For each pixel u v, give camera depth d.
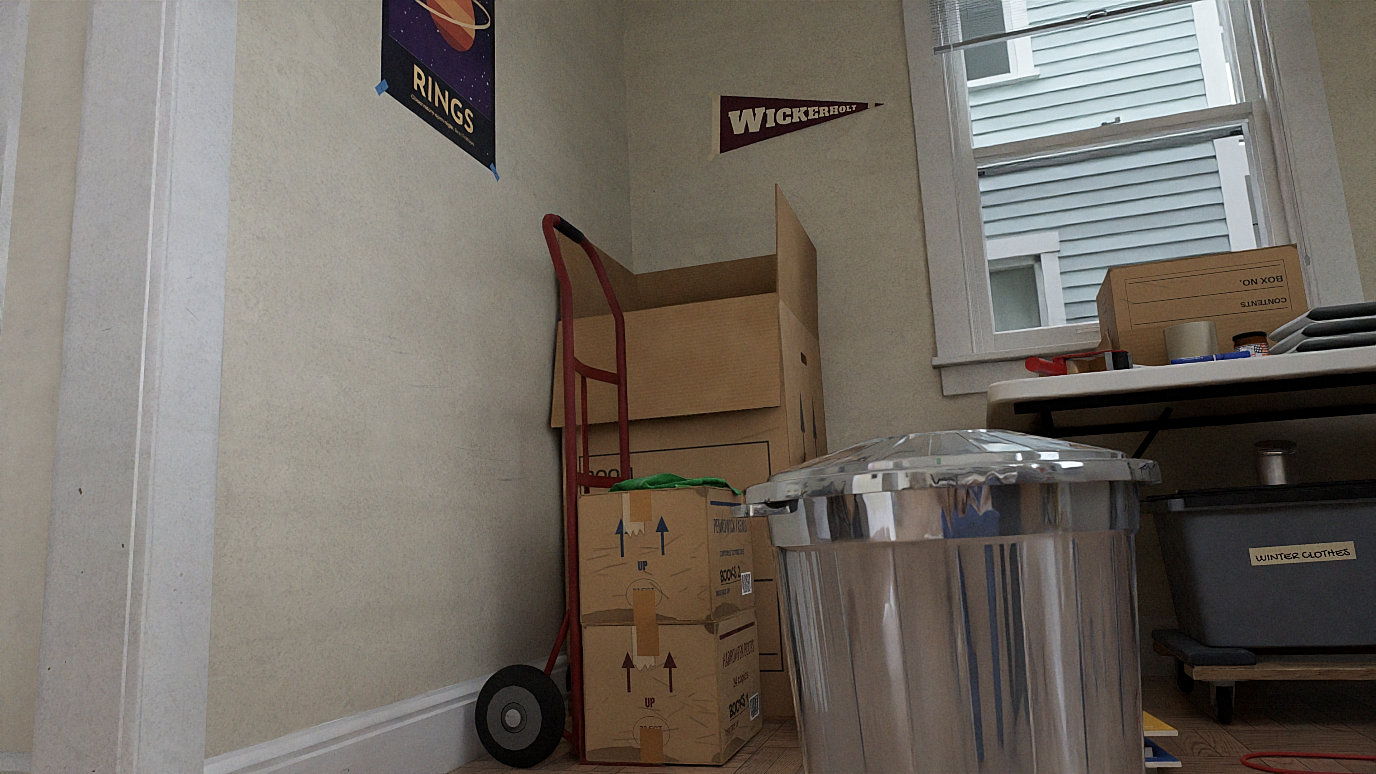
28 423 1.482
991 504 0.840
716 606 1.776
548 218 2.043
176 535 1.228
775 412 2.238
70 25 1.601
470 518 1.979
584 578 1.843
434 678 1.793
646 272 3.131
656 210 3.156
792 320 2.444
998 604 0.836
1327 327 1.832
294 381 1.501
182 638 1.220
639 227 3.166
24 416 1.487
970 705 0.830
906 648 0.855
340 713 1.527
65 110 1.571
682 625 1.766
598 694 1.797
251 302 1.427
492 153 2.244
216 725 1.283
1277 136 2.581
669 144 3.180
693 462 2.284
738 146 3.092
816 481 0.890
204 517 1.275
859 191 2.937
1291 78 2.571
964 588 0.841
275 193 1.503
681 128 3.175
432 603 1.812
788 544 0.961
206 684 1.250
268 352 1.451
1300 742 1.672
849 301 2.891
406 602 1.731
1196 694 2.169
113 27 1.345
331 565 1.542
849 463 0.902
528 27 2.523
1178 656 1.970
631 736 1.763
